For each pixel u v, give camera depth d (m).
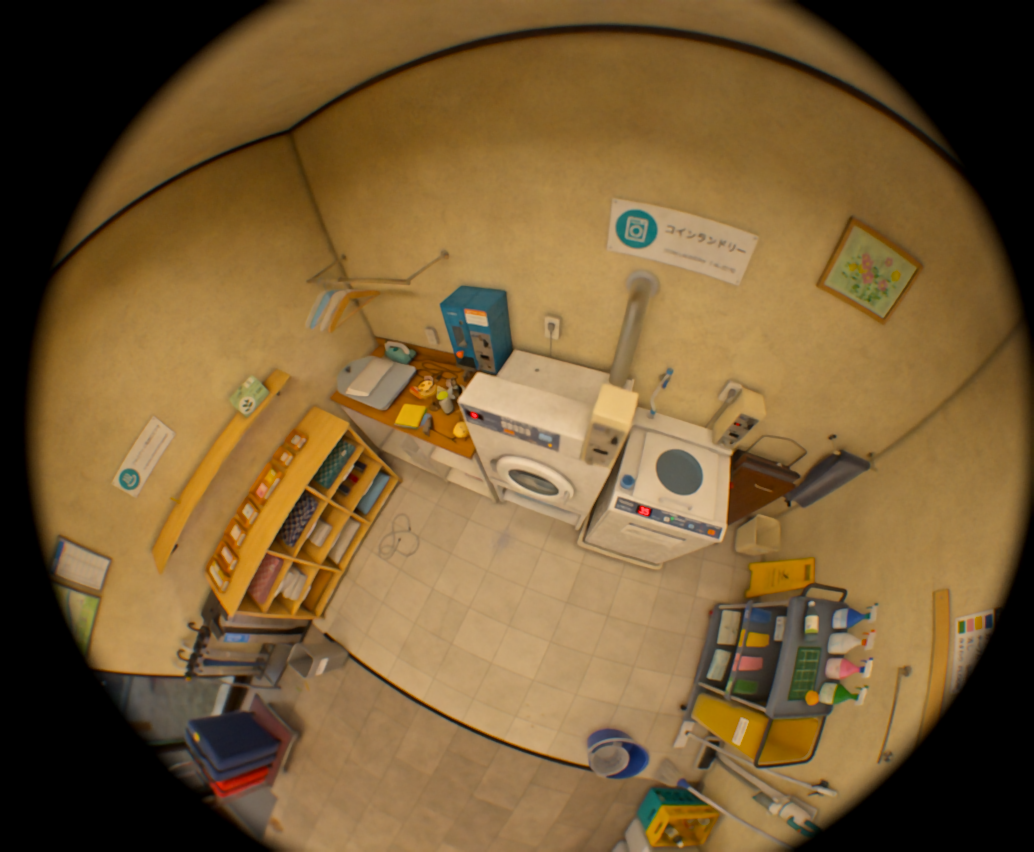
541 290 1.158
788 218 0.518
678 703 1.188
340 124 0.650
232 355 0.977
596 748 0.925
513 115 0.582
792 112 0.269
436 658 1.461
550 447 1.080
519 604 1.694
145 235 0.332
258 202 0.759
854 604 0.713
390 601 1.681
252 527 1.103
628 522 1.245
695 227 0.696
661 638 1.487
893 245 0.336
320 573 1.603
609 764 0.874
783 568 1.359
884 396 0.692
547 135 0.619
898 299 0.428
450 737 1.118
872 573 0.689
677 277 0.872
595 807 0.755
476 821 0.687
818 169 0.351
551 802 0.806
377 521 2.041
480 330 1.240
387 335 1.875
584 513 1.560
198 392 0.836
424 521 2.049
